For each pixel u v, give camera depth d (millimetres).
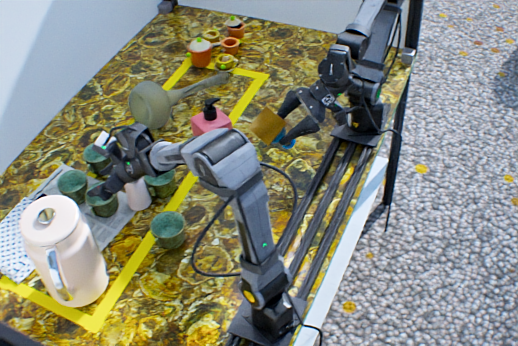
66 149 1597
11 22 1414
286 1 1917
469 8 3399
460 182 2413
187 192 1464
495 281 2063
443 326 1953
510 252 2148
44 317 1225
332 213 1396
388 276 2114
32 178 1525
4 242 1355
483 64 2988
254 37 1929
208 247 1344
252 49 1881
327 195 1414
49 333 1197
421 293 2054
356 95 1464
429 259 2154
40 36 1539
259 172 924
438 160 2508
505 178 2415
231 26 1897
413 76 2926
